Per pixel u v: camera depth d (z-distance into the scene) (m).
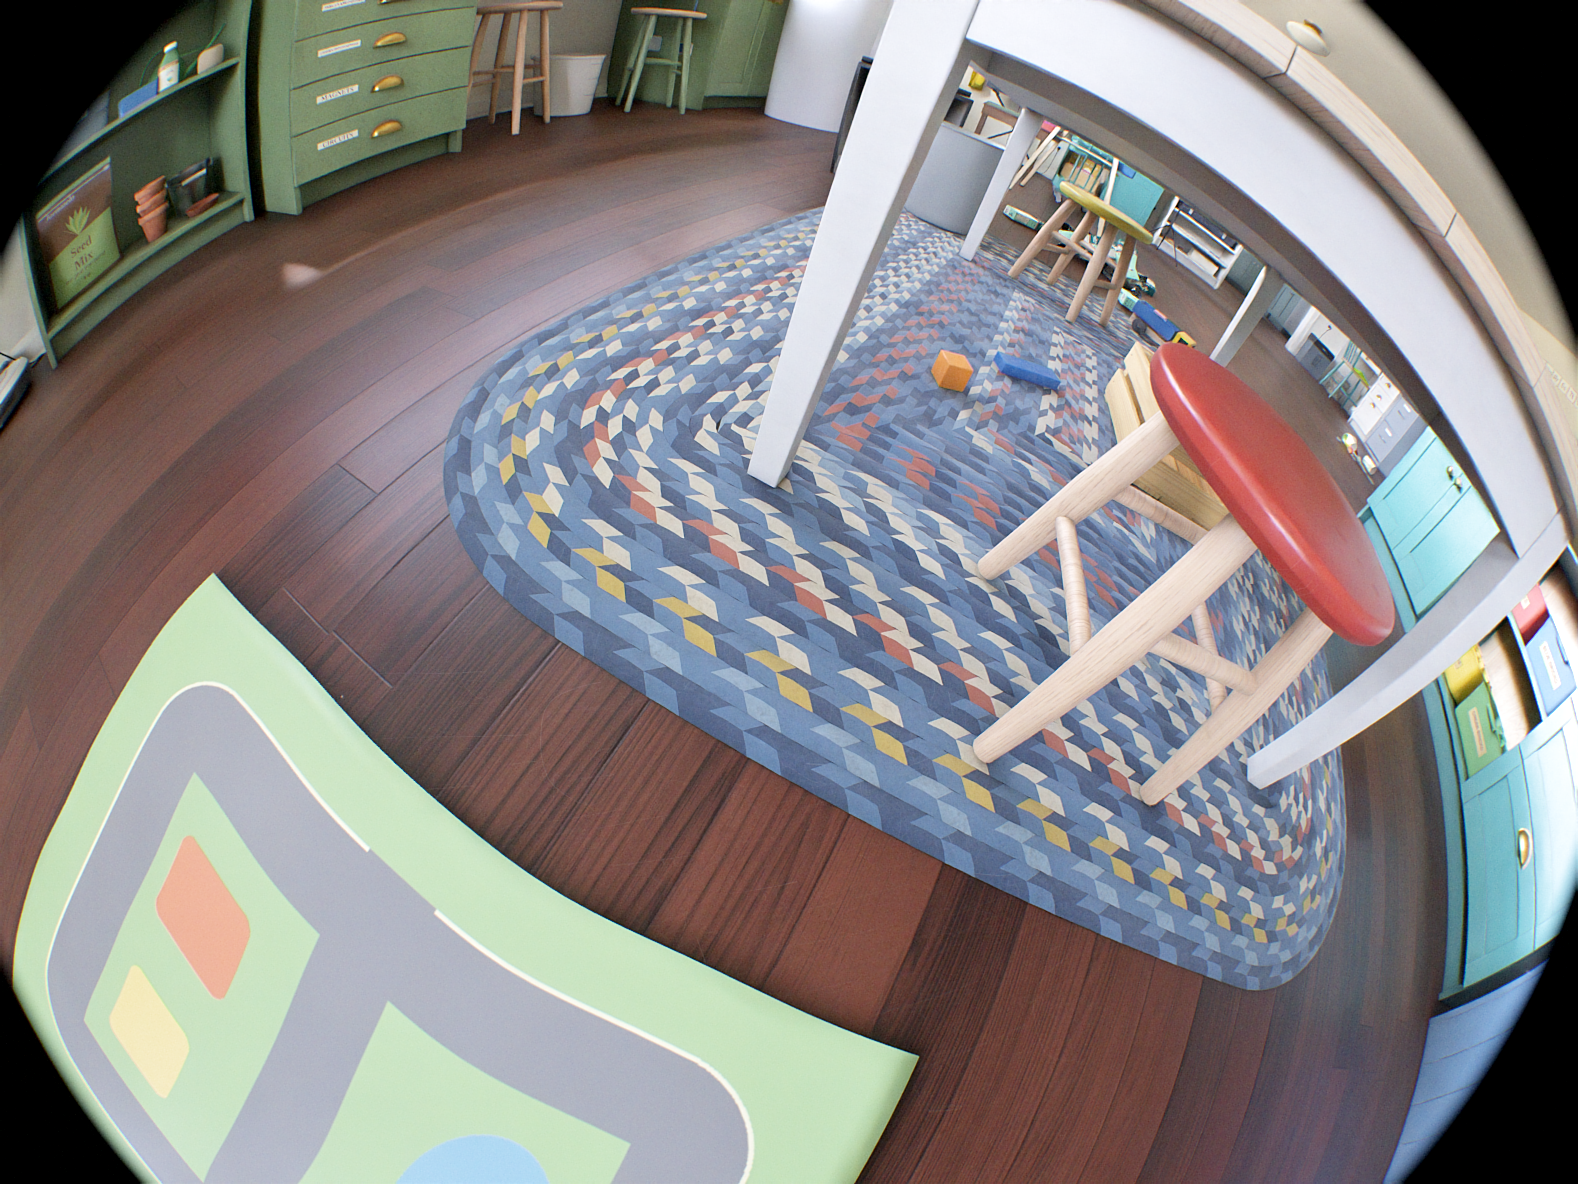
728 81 1.866
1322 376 3.732
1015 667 0.507
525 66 1.189
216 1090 0.141
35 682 0.207
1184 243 3.848
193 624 0.320
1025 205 2.179
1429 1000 0.328
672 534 0.499
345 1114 0.185
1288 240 0.328
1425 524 0.952
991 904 0.382
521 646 0.412
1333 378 3.458
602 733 0.393
